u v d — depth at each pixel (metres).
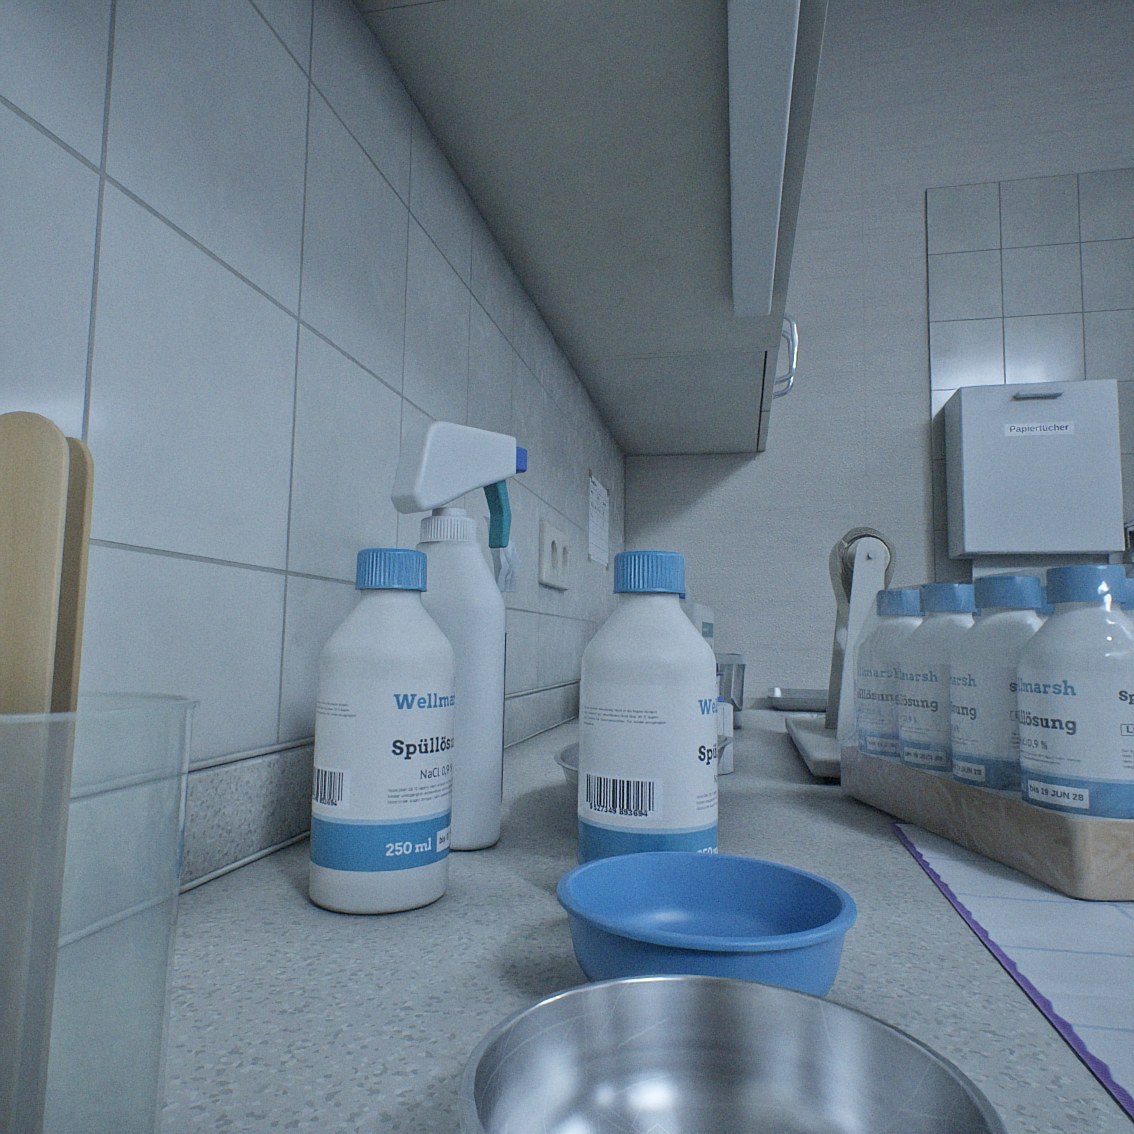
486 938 0.310
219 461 0.405
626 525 1.848
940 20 1.811
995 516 1.565
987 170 1.760
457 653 0.444
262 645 0.441
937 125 1.791
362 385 0.559
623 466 1.823
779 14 0.523
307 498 0.487
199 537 0.390
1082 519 1.533
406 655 0.344
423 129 0.670
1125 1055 0.229
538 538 1.048
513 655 0.930
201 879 0.371
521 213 0.813
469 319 0.782
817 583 1.749
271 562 0.450
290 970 0.278
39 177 0.303
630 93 0.634
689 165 0.727
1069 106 1.738
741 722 1.099
